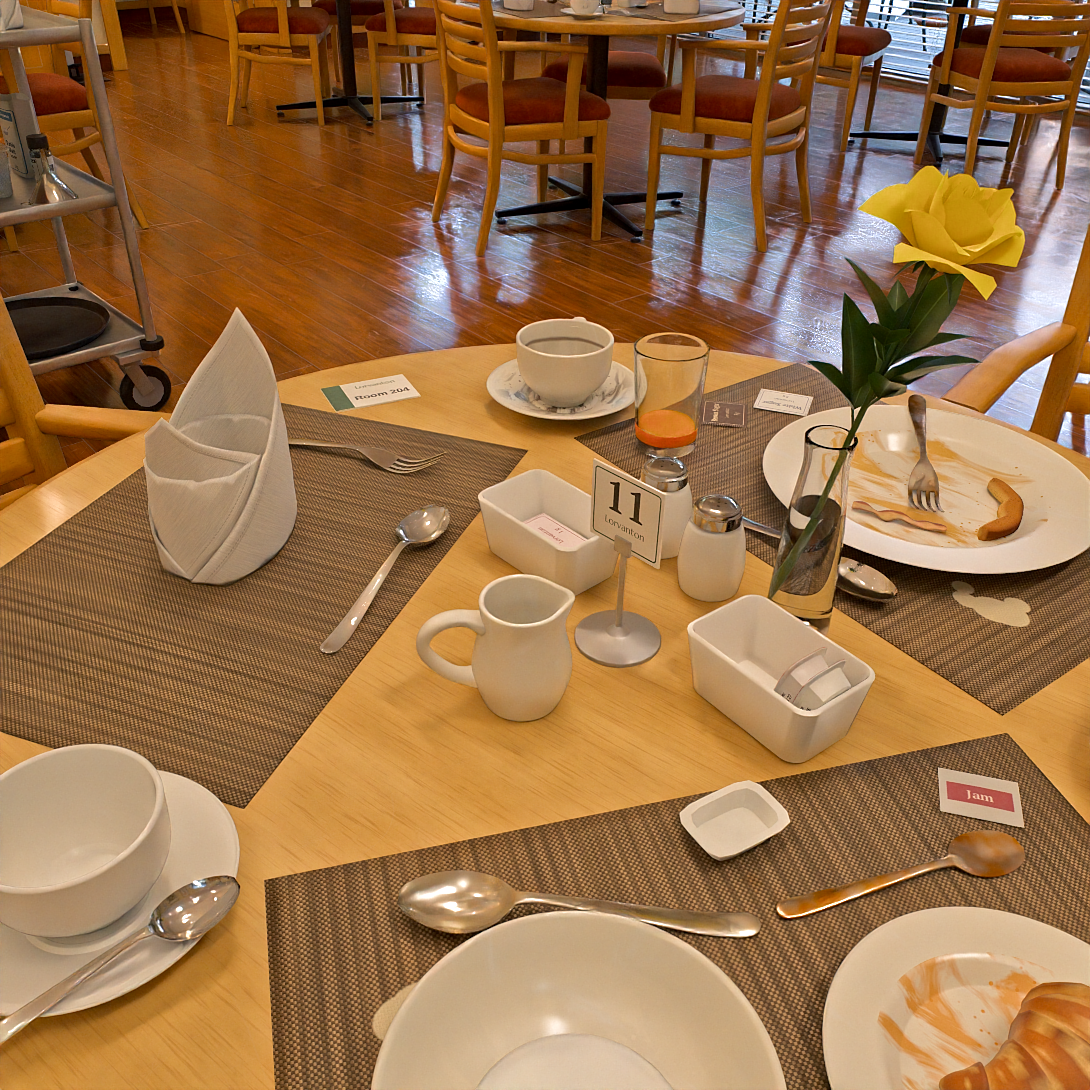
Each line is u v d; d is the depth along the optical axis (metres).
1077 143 5.104
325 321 3.055
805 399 1.028
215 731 0.635
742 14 3.458
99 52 6.141
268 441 0.749
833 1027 0.463
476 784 0.604
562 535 0.784
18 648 0.696
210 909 0.504
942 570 0.748
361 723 0.644
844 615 0.743
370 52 5.073
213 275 3.360
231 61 4.956
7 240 3.492
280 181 4.295
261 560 0.773
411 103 5.617
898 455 0.925
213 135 4.937
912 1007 0.482
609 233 3.794
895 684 0.683
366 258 3.522
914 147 4.977
